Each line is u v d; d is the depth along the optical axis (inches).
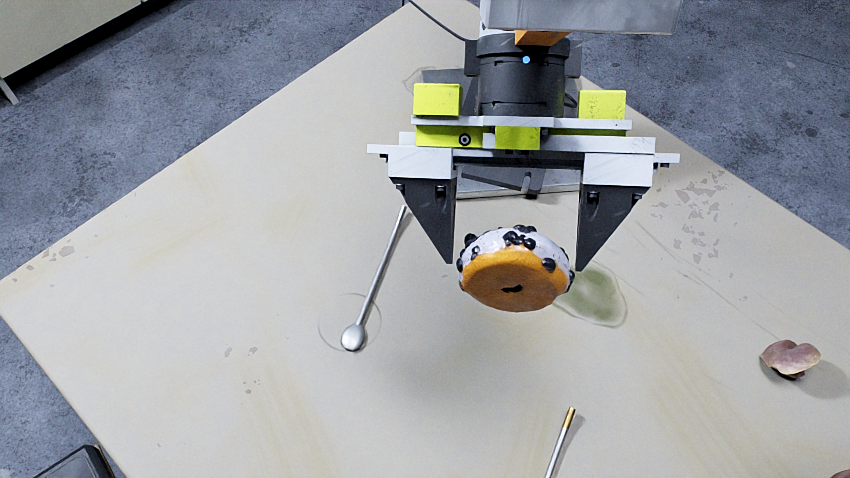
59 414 57.97
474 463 27.92
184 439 28.26
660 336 30.90
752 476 27.81
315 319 31.10
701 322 31.28
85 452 37.94
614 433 28.63
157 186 34.73
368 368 29.94
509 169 34.30
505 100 16.95
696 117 75.81
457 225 33.78
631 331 31.00
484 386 29.59
